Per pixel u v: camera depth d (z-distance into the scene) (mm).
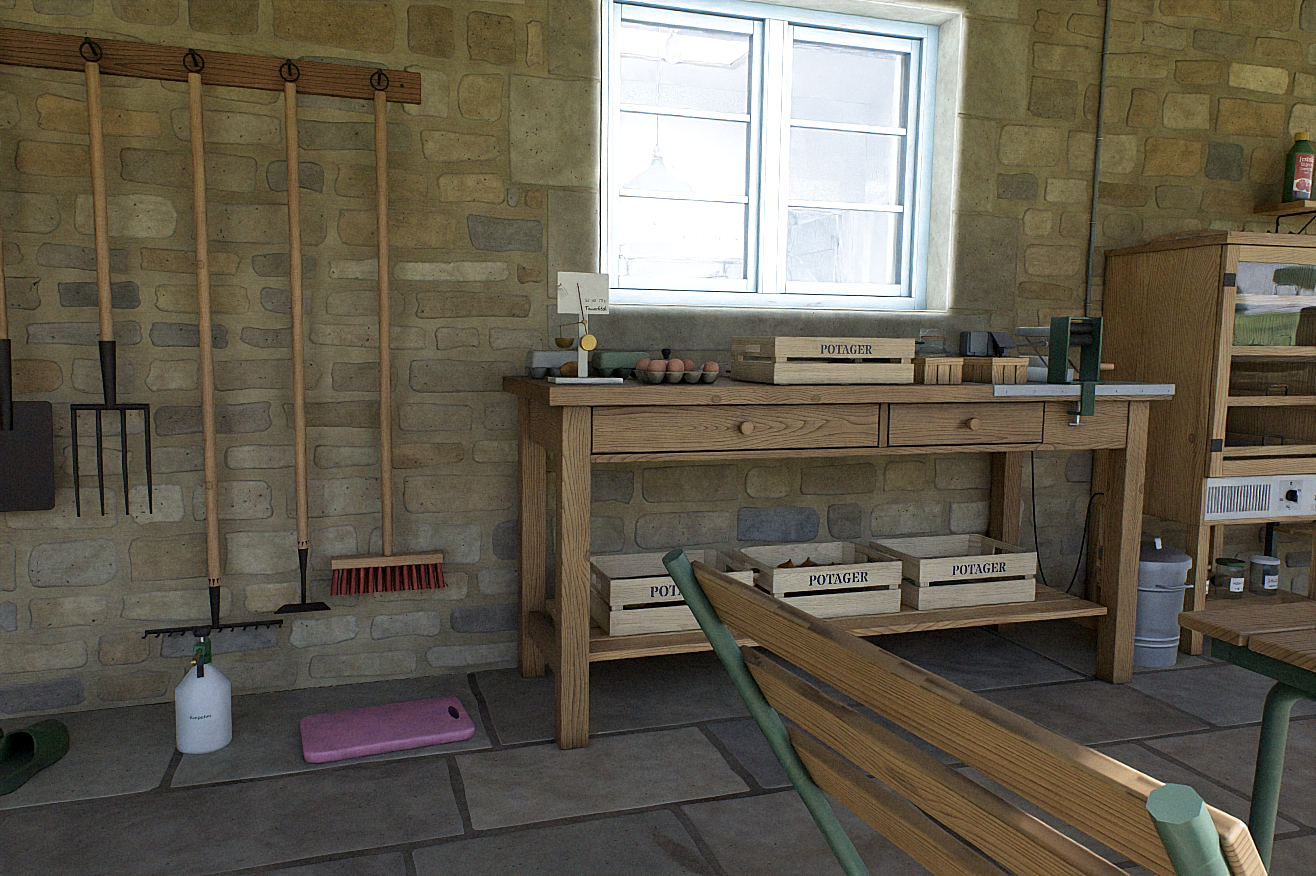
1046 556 3448
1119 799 371
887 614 2710
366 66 2579
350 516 2689
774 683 686
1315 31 3584
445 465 2756
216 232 2507
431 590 2774
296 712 2521
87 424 2460
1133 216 3422
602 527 2917
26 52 2320
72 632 2504
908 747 556
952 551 3086
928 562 2735
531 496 2733
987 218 3228
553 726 2443
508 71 2701
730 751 2310
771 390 2332
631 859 1827
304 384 2538
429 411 2720
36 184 2379
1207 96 3461
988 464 3332
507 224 2735
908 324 3176
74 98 2387
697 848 1872
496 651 2853
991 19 3163
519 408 2737
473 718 2489
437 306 2699
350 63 2566
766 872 1789
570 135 2765
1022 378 2634
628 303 2870
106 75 2397
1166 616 2947
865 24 3142
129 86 2416
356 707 2557
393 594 2742
